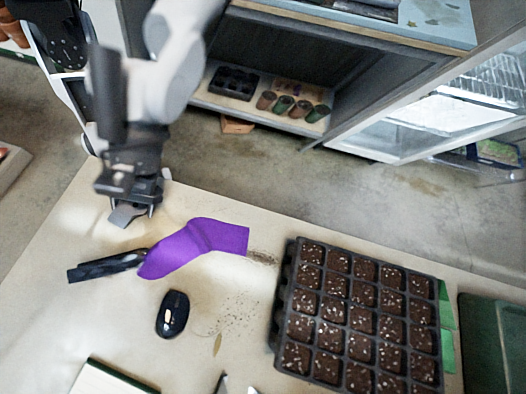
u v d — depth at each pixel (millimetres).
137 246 356
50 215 371
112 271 278
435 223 1230
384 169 1354
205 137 1394
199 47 172
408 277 312
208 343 309
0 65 1566
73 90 510
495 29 607
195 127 1421
